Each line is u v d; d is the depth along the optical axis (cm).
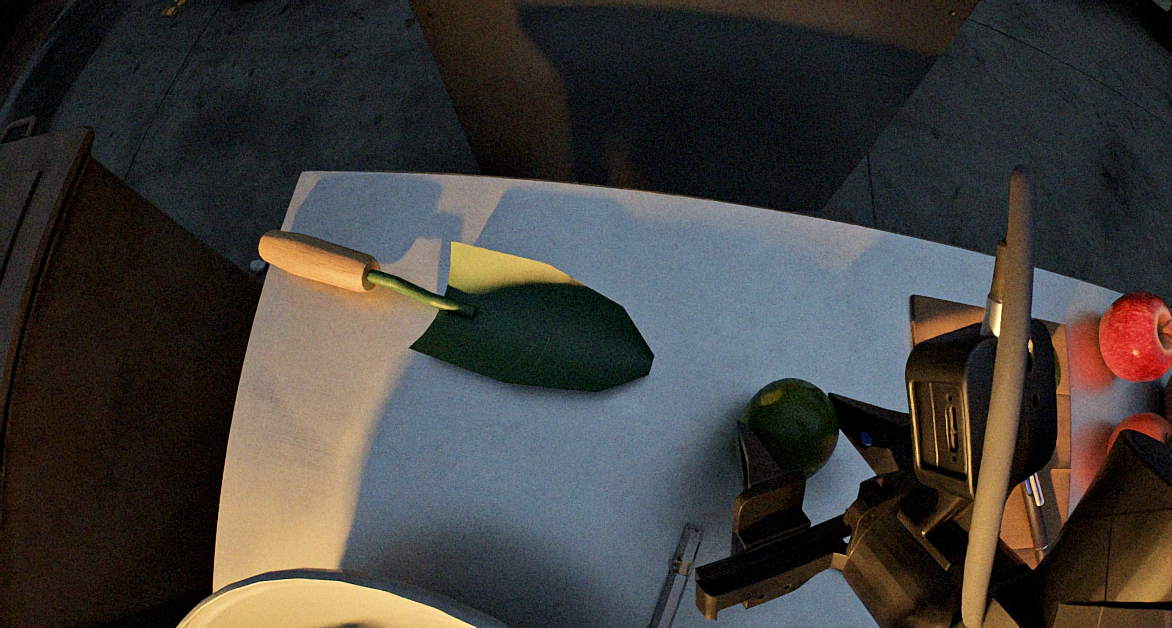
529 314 30.9
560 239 32.8
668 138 91.0
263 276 126.8
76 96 160.8
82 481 35.6
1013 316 7.6
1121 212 125.8
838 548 17.0
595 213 33.3
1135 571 6.3
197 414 56.2
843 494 28.2
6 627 21.4
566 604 27.2
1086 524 8.4
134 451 44.2
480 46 67.3
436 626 26.5
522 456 29.5
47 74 173.1
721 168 100.5
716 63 70.4
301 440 30.0
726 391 30.1
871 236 32.4
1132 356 24.9
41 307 29.8
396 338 31.5
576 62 71.5
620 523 28.3
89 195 33.8
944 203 126.7
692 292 31.7
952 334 12.8
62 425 33.1
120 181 38.5
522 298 30.9
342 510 28.8
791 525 17.6
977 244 123.2
